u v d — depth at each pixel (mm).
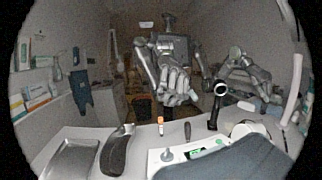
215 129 276
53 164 86
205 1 1239
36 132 205
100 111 1239
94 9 1036
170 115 1045
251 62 252
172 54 313
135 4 1711
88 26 1006
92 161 150
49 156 101
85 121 943
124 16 2228
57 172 73
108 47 1578
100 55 1590
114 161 181
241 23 899
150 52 622
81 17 764
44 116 329
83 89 900
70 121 657
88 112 1062
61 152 143
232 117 330
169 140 269
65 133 237
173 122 366
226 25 1224
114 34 1549
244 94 960
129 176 144
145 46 605
